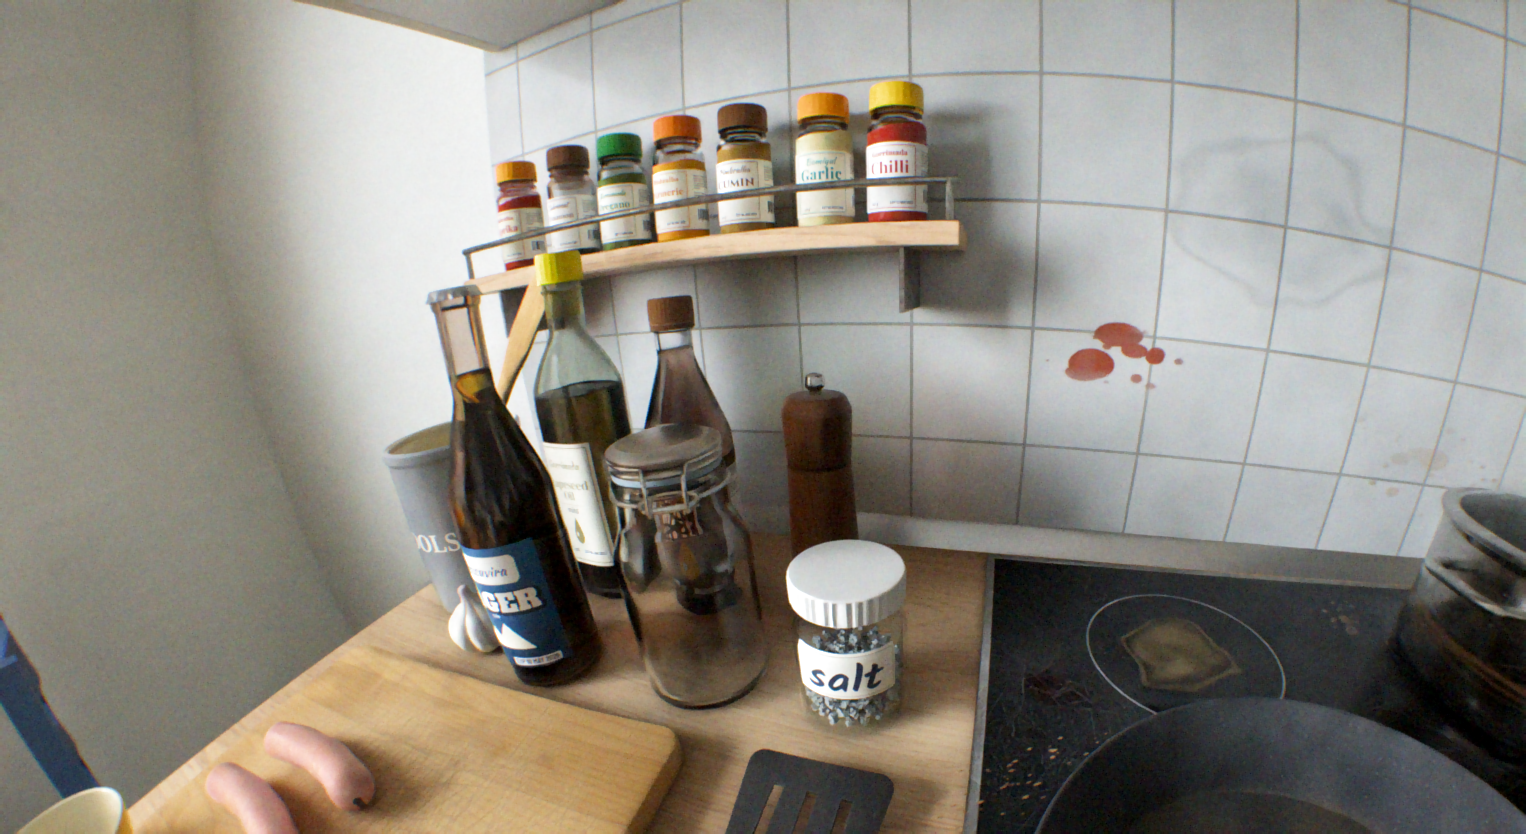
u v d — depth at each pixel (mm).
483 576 270
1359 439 369
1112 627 365
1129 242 355
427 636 354
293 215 499
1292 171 299
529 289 360
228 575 675
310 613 859
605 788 229
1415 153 262
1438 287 299
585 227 390
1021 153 343
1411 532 387
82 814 113
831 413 322
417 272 500
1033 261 377
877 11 312
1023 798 242
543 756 243
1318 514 406
